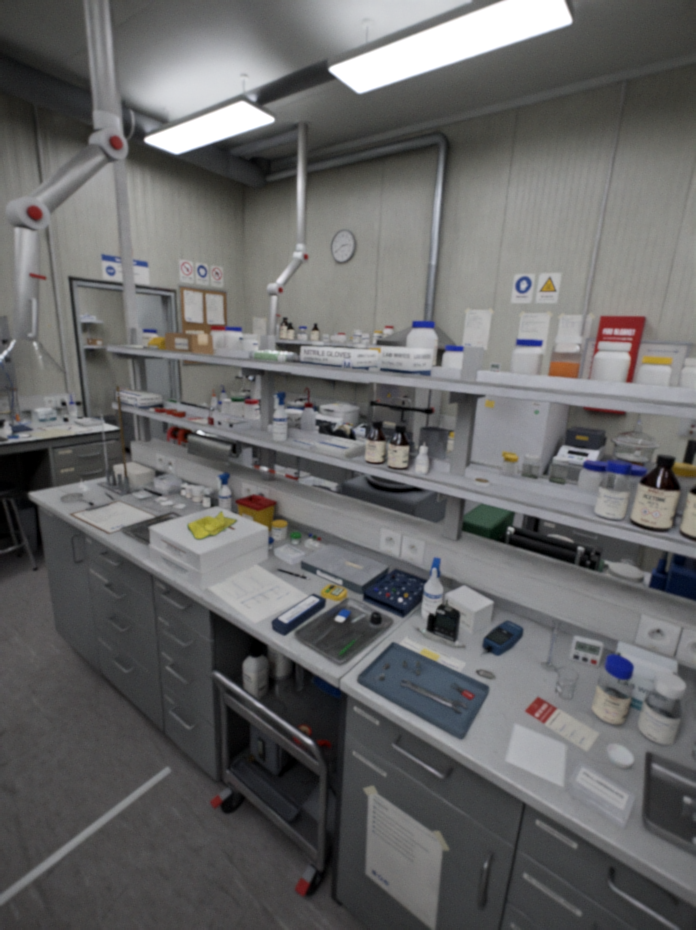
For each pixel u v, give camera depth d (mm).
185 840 1570
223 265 4805
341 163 3944
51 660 2375
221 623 1522
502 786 884
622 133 2828
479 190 3395
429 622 1267
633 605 1172
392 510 1740
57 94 3012
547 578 1289
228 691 1564
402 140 3569
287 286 4697
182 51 2782
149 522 1931
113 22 2112
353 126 3652
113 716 2054
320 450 1609
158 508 2102
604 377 1210
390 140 3737
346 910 1401
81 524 1894
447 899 1072
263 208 4693
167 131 3361
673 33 2408
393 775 1103
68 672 2299
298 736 1255
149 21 2525
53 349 3702
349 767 1196
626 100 2786
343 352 1473
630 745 965
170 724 1806
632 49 2551
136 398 2304
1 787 1717
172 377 4640
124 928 1333
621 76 2756
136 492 2257
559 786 866
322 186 4214
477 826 978
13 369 3397
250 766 1646
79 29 2624
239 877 1472
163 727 1853
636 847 766
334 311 4400
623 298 2985
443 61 2362
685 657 1116
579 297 3136
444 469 1478
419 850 1096
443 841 1044
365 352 1483
